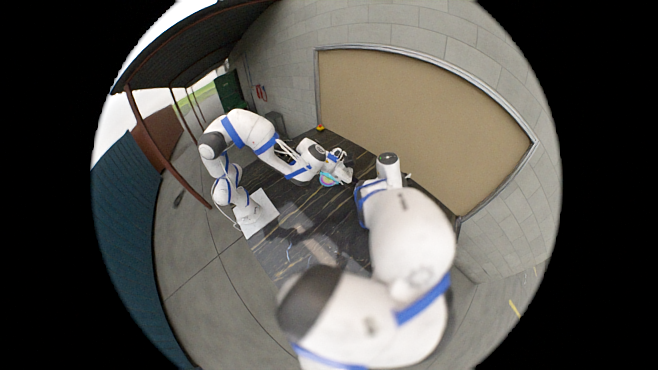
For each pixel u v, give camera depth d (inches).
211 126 11.86
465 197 25.32
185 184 45.88
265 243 28.99
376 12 12.54
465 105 14.57
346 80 35.51
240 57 80.15
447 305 2.06
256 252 27.37
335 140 53.53
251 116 13.17
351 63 29.52
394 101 29.51
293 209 34.95
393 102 29.95
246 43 57.31
